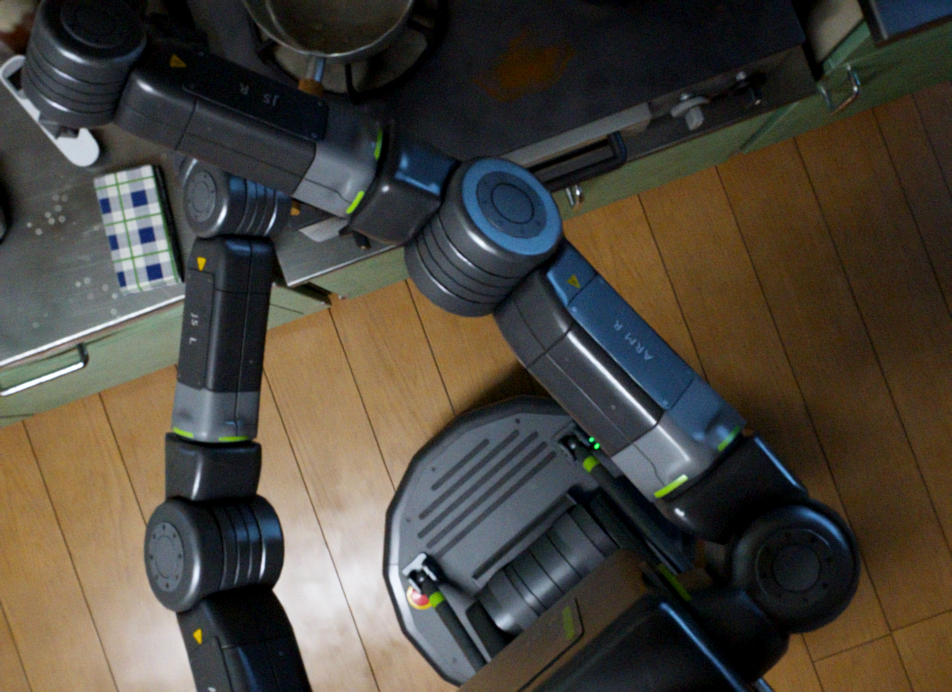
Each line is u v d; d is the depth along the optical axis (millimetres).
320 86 1110
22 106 1232
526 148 1267
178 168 933
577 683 744
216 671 875
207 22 1418
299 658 903
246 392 933
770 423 2028
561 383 809
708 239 2039
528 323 803
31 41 694
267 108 740
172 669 2048
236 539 913
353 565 2043
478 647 1783
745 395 2031
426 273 810
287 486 2050
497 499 1788
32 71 703
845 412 2025
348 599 2042
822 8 1346
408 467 1806
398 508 1793
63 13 685
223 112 723
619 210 2045
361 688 2037
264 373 2056
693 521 778
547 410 1790
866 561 2018
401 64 1235
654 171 1723
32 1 1148
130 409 2061
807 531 767
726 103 1398
